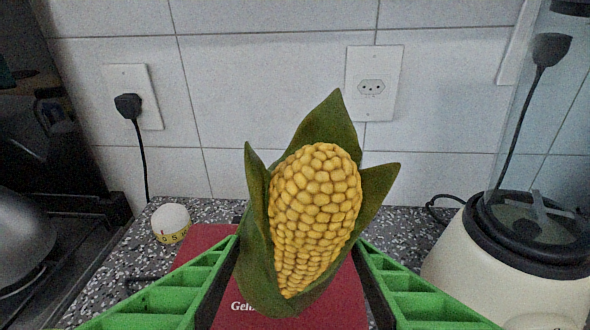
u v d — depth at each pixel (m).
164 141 0.577
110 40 0.482
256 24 0.445
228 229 0.430
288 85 0.490
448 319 0.097
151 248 0.528
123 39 0.479
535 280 0.296
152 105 0.525
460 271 0.350
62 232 0.616
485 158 0.521
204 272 0.116
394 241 0.517
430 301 0.098
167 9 0.447
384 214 0.573
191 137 0.565
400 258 0.487
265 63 0.474
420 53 0.441
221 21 0.448
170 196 0.649
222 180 0.613
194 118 0.542
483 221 0.335
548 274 0.291
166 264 0.497
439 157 0.530
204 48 0.472
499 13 0.403
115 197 0.597
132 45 0.483
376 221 0.559
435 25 0.419
